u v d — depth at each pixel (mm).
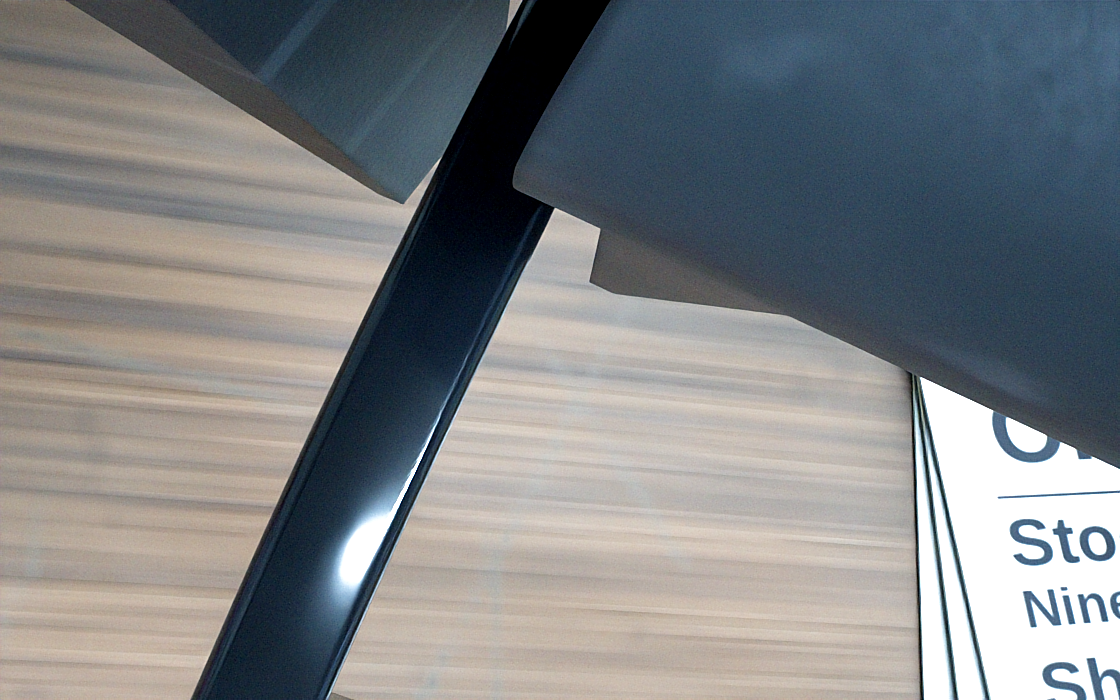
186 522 189
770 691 207
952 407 223
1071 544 223
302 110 103
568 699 199
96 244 194
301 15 97
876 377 224
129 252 195
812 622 212
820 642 211
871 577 216
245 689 87
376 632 193
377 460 88
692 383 215
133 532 187
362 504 87
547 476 205
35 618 182
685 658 205
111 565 186
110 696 182
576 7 91
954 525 218
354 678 191
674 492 210
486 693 196
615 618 203
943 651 216
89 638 183
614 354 212
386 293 88
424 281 88
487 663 197
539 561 202
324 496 87
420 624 195
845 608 214
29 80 196
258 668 87
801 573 213
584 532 205
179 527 189
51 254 192
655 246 51
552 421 207
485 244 89
